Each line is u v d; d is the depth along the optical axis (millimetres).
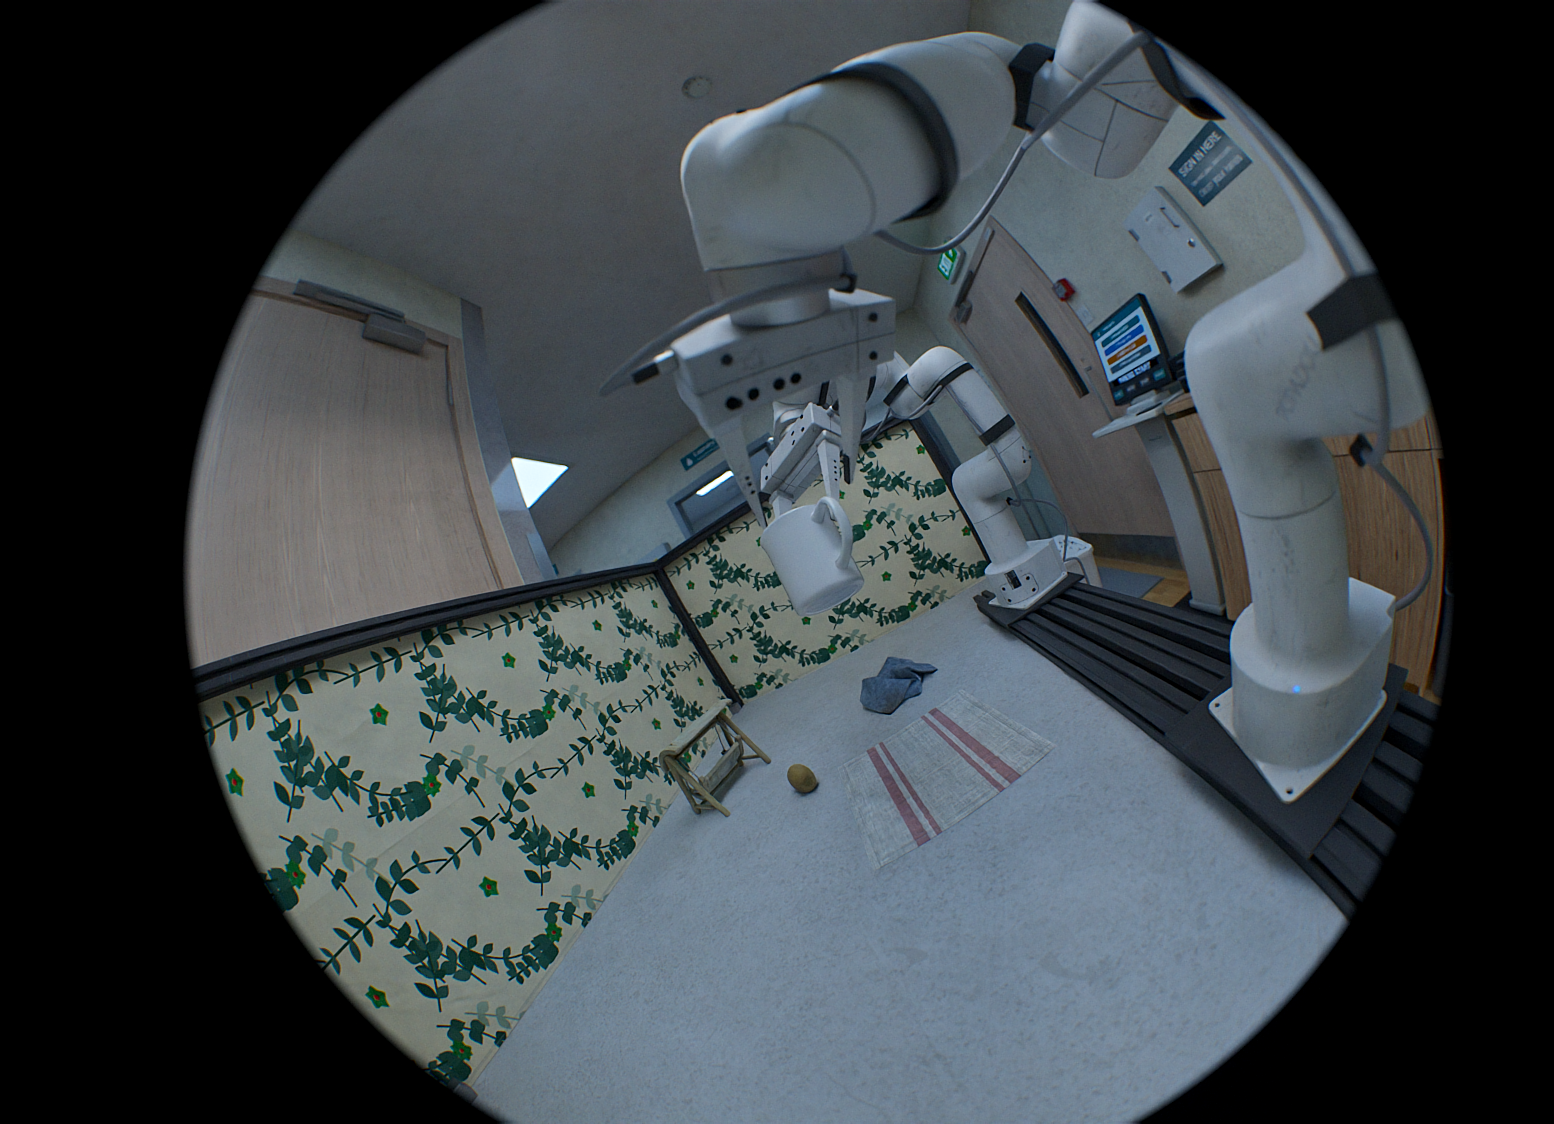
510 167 367
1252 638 131
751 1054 117
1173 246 488
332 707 157
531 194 522
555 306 1078
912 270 2155
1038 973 119
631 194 776
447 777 289
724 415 189
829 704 820
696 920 311
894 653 908
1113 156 74
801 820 451
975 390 506
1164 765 206
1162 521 1409
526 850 336
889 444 1034
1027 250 1187
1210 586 955
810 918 270
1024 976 123
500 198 451
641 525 3235
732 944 259
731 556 1123
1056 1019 76
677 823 583
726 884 368
